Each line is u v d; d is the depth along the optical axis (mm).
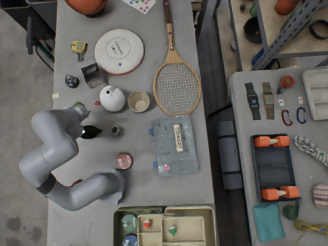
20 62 1989
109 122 1087
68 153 633
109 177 811
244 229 1652
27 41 1329
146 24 1204
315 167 1023
